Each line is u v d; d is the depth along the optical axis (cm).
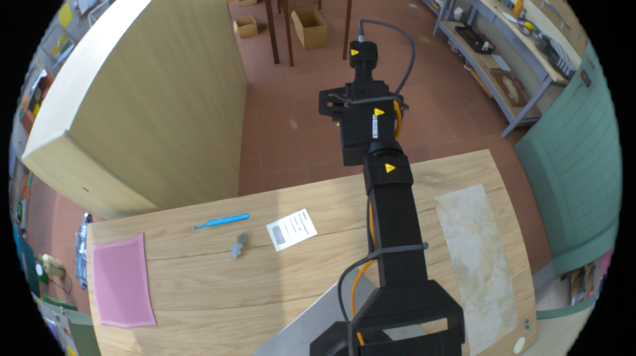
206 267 60.1
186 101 88.8
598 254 68.9
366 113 27.8
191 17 85.0
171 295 56.2
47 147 29.8
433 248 61.6
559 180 122.7
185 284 57.8
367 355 15.7
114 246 60.5
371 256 22.0
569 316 38.1
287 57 216.1
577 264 96.4
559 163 120.9
